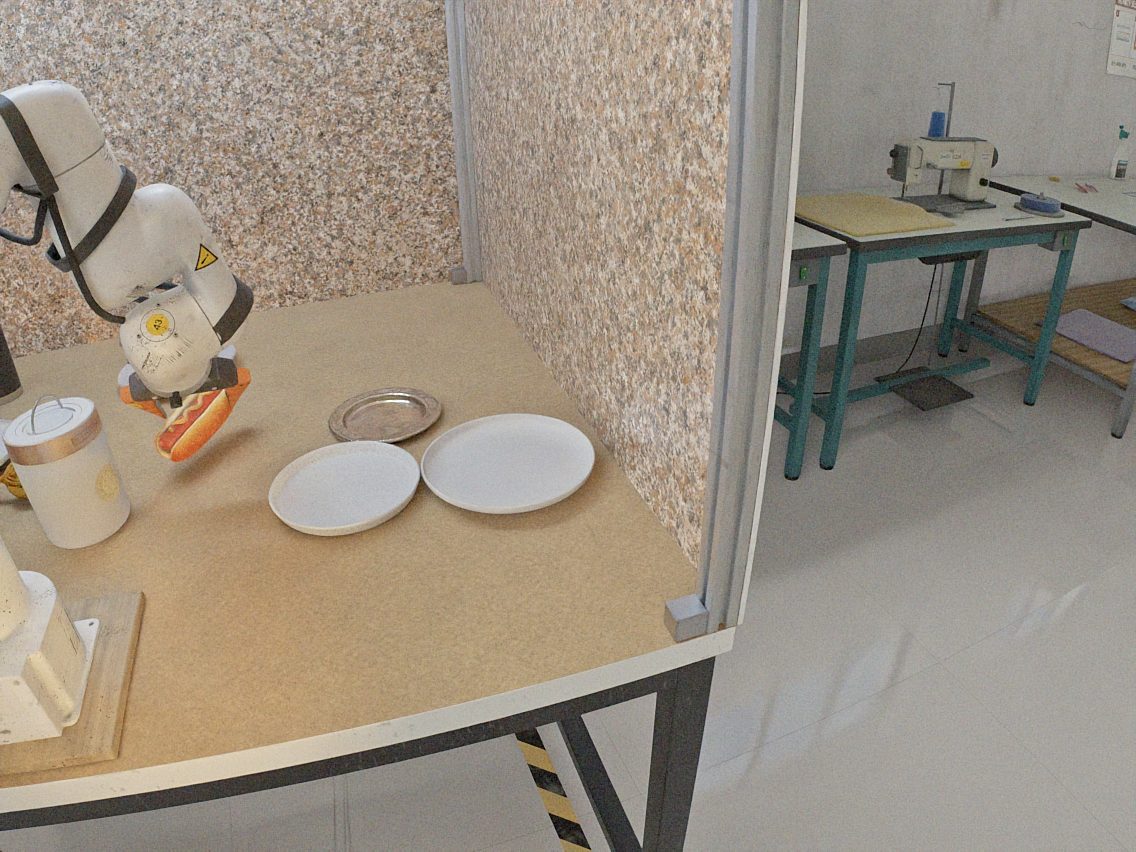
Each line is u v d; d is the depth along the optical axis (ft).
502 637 2.039
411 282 4.726
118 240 1.737
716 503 1.869
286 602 2.167
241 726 1.743
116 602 2.085
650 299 2.238
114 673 1.826
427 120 4.275
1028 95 8.835
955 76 8.252
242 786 1.781
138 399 2.379
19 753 1.554
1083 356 8.399
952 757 4.398
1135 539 6.195
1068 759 4.227
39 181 1.501
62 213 1.619
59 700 1.649
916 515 6.810
